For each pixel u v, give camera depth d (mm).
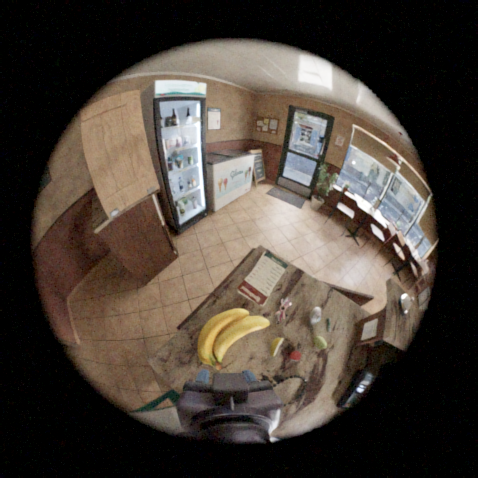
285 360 287
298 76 617
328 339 315
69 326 491
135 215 882
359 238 2078
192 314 410
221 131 1992
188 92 677
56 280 583
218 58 427
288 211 2411
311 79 572
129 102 351
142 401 372
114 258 1486
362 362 198
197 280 1427
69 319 574
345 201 2226
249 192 2792
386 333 140
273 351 299
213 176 1701
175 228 1745
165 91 528
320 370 238
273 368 272
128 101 339
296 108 1606
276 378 246
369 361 184
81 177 673
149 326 1009
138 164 700
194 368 264
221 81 1126
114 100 247
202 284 1400
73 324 600
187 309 1199
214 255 1666
